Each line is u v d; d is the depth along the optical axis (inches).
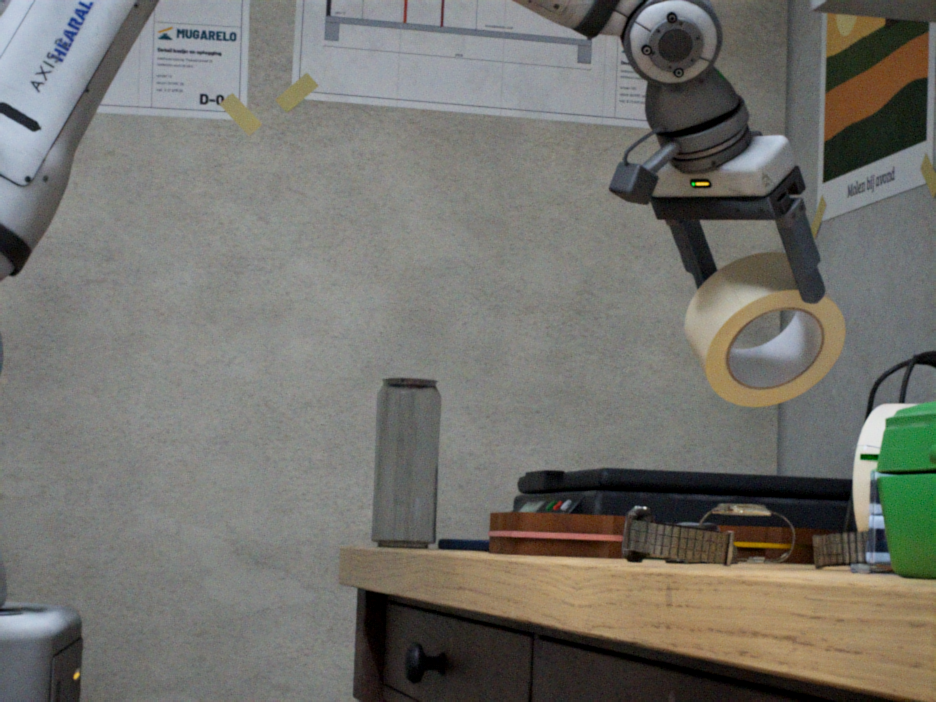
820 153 114.69
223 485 113.14
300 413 114.26
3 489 110.96
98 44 54.10
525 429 116.53
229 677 112.32
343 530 114.15
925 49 100.98
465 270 116.67
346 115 116.17
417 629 75.29
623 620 41.89
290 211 115.11
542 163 118.04
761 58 121.03
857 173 109.00
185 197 114.10
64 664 53.05
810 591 31.47
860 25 109.76
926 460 34.04
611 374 117.73
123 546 111.87
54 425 111.74
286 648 113.02
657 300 118.61
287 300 114.66
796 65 119.55
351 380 114.94
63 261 112.57
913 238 101.26
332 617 113.63
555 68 118.61
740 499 96.65
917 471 36.50
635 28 59.21
